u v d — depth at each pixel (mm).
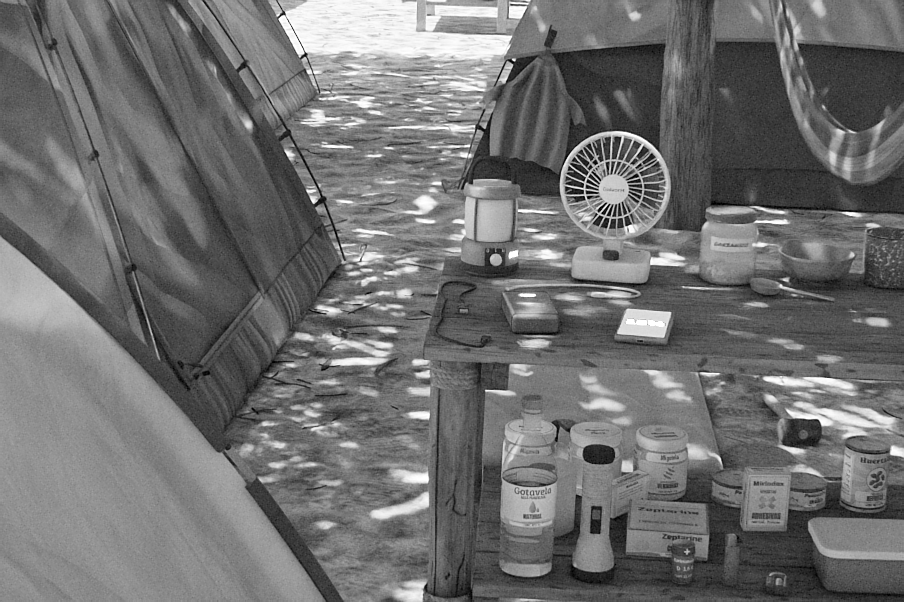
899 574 2687
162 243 4285
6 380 1717
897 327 2754
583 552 2708
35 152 3928
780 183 6767
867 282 2992
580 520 2951
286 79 8616
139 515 1886
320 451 4026
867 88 6798
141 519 1888
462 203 6636
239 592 2057
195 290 4339
